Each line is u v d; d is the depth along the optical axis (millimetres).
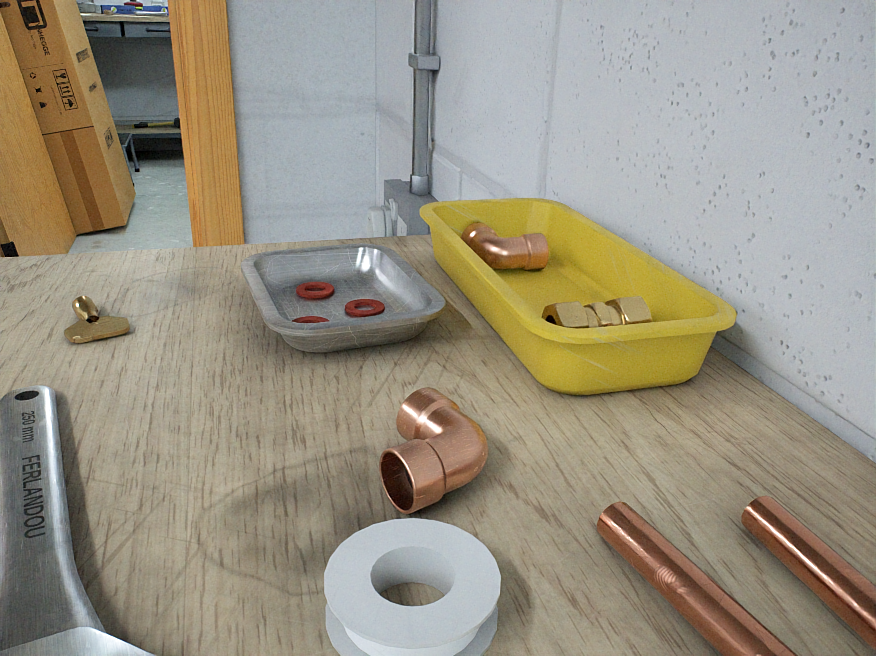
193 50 1141
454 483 280
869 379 322
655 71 459
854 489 302
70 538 250
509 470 307
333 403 352
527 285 492
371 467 306
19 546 244
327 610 232
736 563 260
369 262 499
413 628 209
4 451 295
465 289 467
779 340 374
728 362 405
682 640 228
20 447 297
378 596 220
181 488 289
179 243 3415
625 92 494
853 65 317
